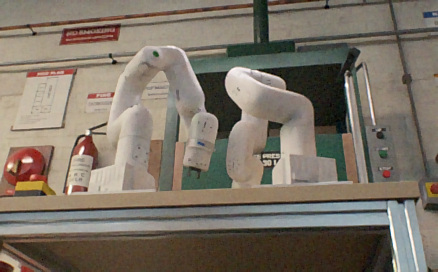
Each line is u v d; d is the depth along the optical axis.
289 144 1.105
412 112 2.471
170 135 1.964
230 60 2.119
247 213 0.965
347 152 1.798
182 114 1.427
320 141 1.838
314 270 1.357
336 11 2.908
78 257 1.336
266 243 1.173
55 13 3.314
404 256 0.869
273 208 0.960
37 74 3.022
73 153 2.526
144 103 2.784
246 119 1.408
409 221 0.900
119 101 1.376
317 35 2.836
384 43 2.726
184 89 1.363
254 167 1.354
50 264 1.277
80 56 2.960
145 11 3.179
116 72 2.943
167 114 2.021
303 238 1.132
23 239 1.060
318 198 0.944
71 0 3.358
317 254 1.232
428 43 2.677
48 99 2.899
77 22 3.114
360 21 2.837
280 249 1.209
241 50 2.256
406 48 2.684
